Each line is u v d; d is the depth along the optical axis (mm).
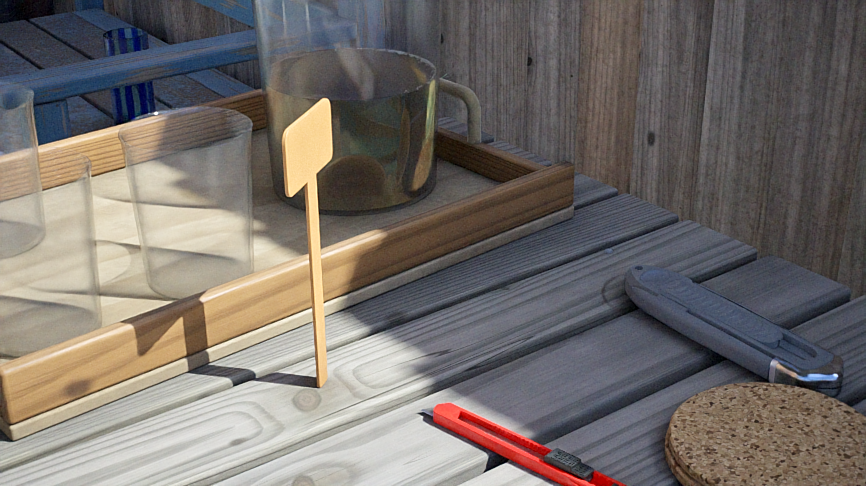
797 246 1280
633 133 1449
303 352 692
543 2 1506
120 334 635
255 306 688
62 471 592
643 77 1393
